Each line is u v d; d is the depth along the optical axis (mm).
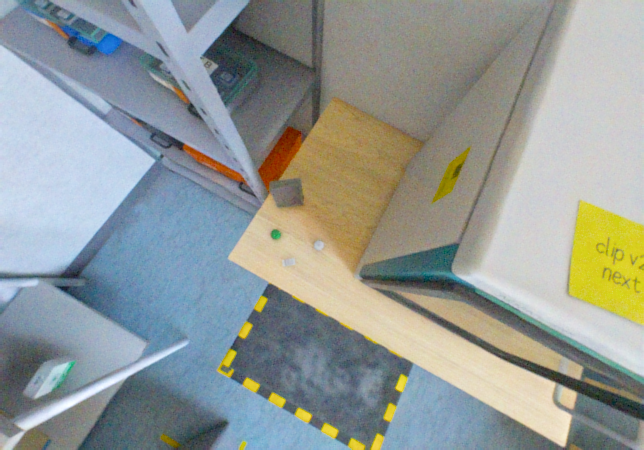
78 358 952
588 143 177
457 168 265
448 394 1233
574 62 194
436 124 627
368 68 579
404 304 491
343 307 578
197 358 1177
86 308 994
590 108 184
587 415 1265
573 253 155
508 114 215
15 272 961
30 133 799
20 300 981
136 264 1252
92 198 1095
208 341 1198
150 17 223
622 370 175
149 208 1323
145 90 599
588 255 156
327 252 605
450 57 469
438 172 331
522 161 168
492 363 576
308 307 1269
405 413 1197
